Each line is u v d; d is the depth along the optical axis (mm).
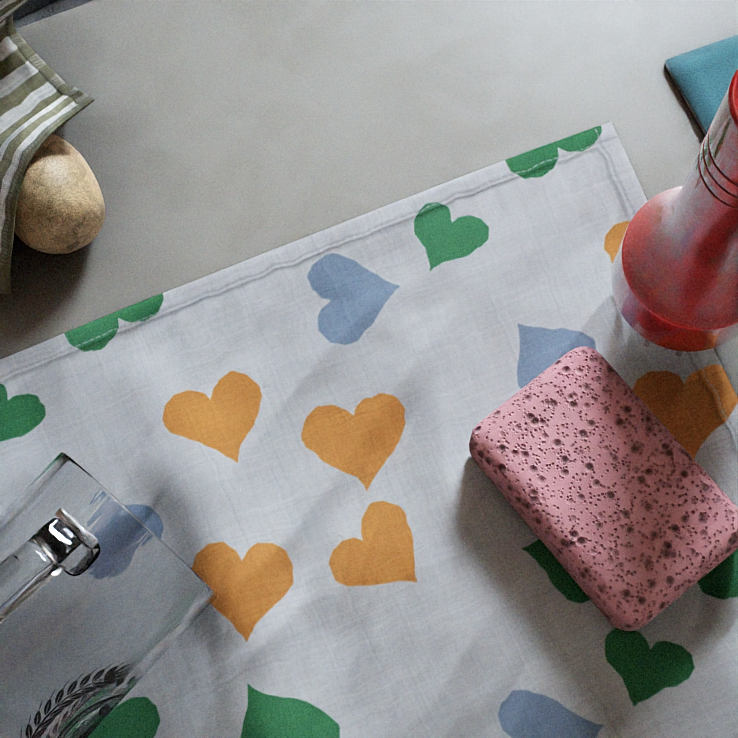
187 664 622
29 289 668
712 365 651
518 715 614
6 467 646
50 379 656
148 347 659
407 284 664
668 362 652
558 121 684
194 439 641
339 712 614
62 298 666
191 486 632
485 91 688
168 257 670
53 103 645
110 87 693
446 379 652
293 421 648
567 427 614
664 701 615
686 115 683
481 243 668
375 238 670
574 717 614
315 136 684
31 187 629
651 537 602
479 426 619
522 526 634
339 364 655
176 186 679
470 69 691
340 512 638
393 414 648
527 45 694
